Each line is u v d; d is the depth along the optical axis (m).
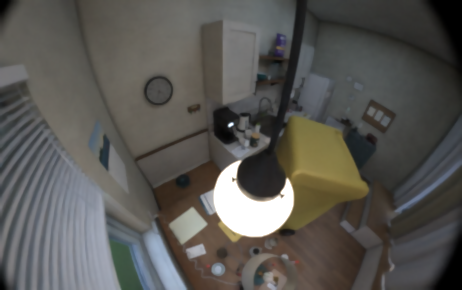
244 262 0.765
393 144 1.320
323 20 1.519
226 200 0.266
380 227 0.914
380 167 1.652
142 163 1.325
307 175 0.718
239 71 1.068
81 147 0.351
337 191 0.693
